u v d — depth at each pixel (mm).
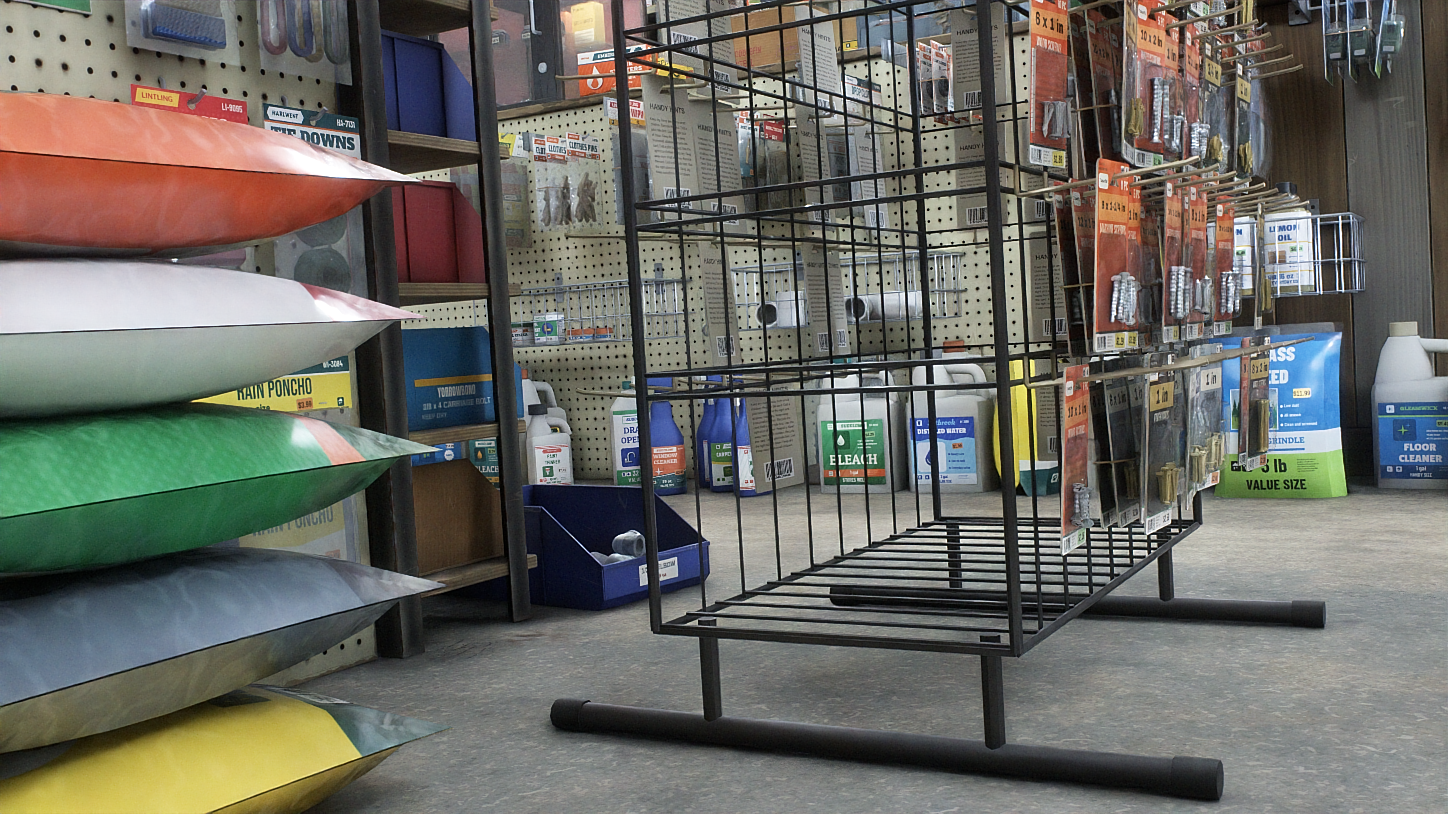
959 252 2946
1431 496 2304
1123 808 936
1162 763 954
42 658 798
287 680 1437
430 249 1675
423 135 1601
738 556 2126
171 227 905
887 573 1898
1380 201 2591
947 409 2757
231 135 944
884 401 2840
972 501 2614
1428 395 2380
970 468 2743
